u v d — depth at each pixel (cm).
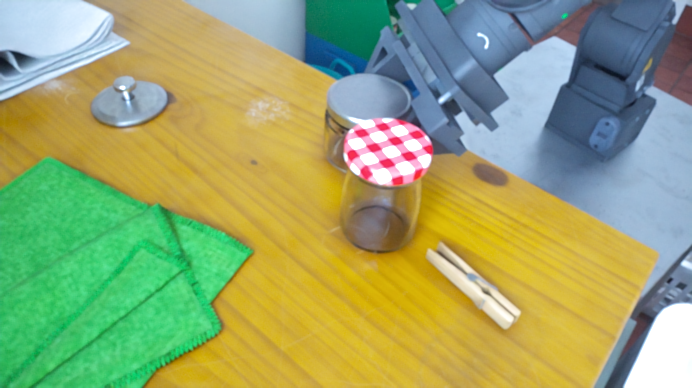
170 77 50.6
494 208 40.0
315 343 31.0
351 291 33.8
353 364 30.2
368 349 30.9
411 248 36.7
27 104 46.4
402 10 38.7
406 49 37.6
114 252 32.9
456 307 33.4
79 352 28.8
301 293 33.5
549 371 30.4
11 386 26.7
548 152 66.6
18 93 47.6
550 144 67.9
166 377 29.0
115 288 31.5
